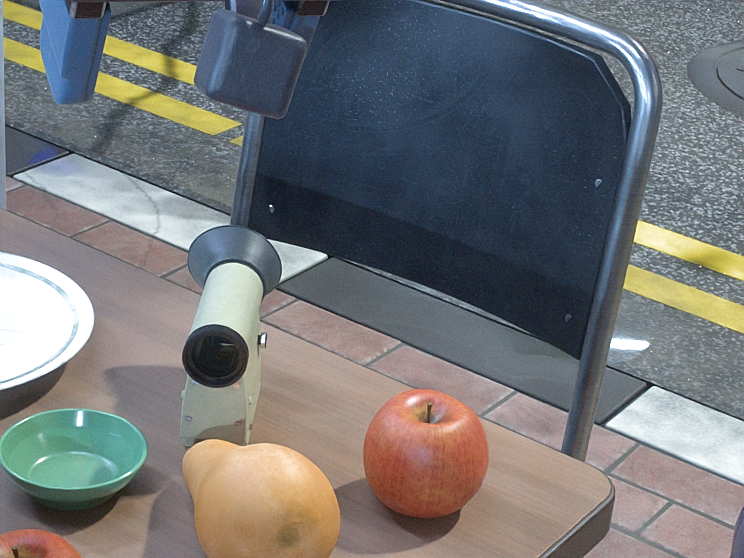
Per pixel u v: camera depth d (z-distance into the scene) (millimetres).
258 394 942
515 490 880
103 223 2866
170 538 817
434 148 1438
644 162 1307
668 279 2848
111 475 854
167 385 945
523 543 838
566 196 1364
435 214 1450
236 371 857
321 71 1469
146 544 811
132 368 959
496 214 1414
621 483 2273
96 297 1032
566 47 1338
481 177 1417
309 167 1496
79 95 568
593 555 2120
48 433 867
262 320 2602
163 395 935
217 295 881
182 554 806
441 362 2531
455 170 1431
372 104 1458
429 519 850
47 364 919
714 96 3681
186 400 871
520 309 1412
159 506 840
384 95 1451
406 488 825
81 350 972
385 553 821
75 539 810
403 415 833
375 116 1459
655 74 1294
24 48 3593
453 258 1448
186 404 872
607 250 1335
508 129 1393
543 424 2395
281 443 902
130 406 922
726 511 2236
